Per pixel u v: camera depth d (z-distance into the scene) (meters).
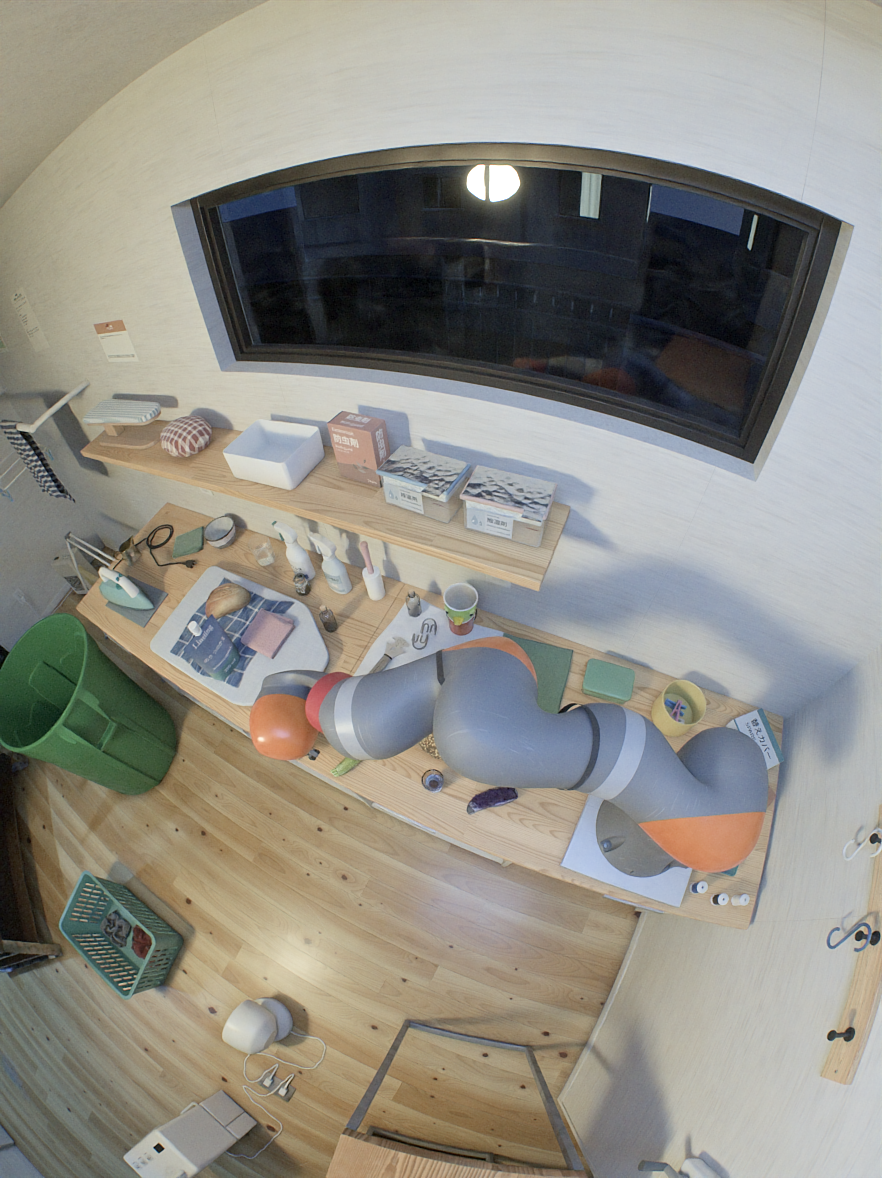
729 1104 0.403
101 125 0.383
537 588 0.776
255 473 0.926
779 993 0.522
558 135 0.350
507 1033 1.217
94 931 1.305
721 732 0.620
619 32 0.195
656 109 0.271
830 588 0.688
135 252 0.689
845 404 0.445
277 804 1.783
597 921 1.459
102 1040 1.020
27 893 1.273
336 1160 0.409
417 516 0.863
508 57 0.269
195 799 1.782
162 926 1.363
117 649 2.262
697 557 0.812
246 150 0.457
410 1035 1.223
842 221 0.280
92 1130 0.658
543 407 0.743
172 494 1.596
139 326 0.896
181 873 1.577
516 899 1.539
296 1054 1.149
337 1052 1.168
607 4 0.163
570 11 0.187
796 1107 0.268
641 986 1.099
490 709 0.534
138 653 1.248
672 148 0.307
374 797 1.004
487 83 0.310
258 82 0.339
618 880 0.847
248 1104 0.972
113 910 1.427
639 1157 0.462
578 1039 1.174
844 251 0.297
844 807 0.643
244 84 0.341
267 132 0.424
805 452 0.539
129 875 1.542
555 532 0.826
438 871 1.620
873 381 0.392
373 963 1.402
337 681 0.700
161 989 1.246
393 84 0.334
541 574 0.771
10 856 1.359
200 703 2.001
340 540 1.329
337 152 0.446
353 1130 0.475
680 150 0.305
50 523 2.275
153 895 1.502
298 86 0.347
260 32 0.252
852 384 0.417
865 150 0.169
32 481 2.038
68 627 1.514
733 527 0.718
